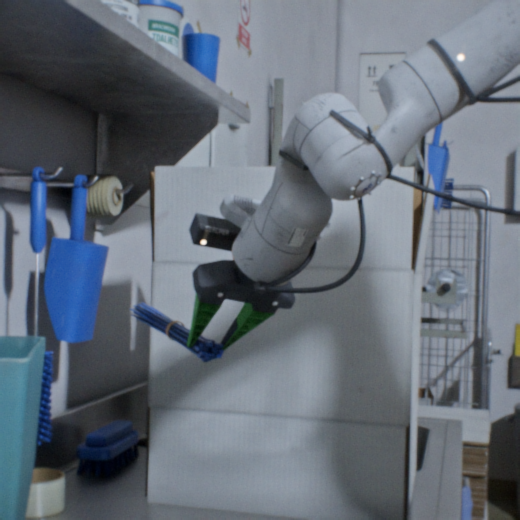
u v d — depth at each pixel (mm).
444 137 4177
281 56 3070
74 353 1506
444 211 4177
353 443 1151
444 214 4177
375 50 4265
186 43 1444
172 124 1543
